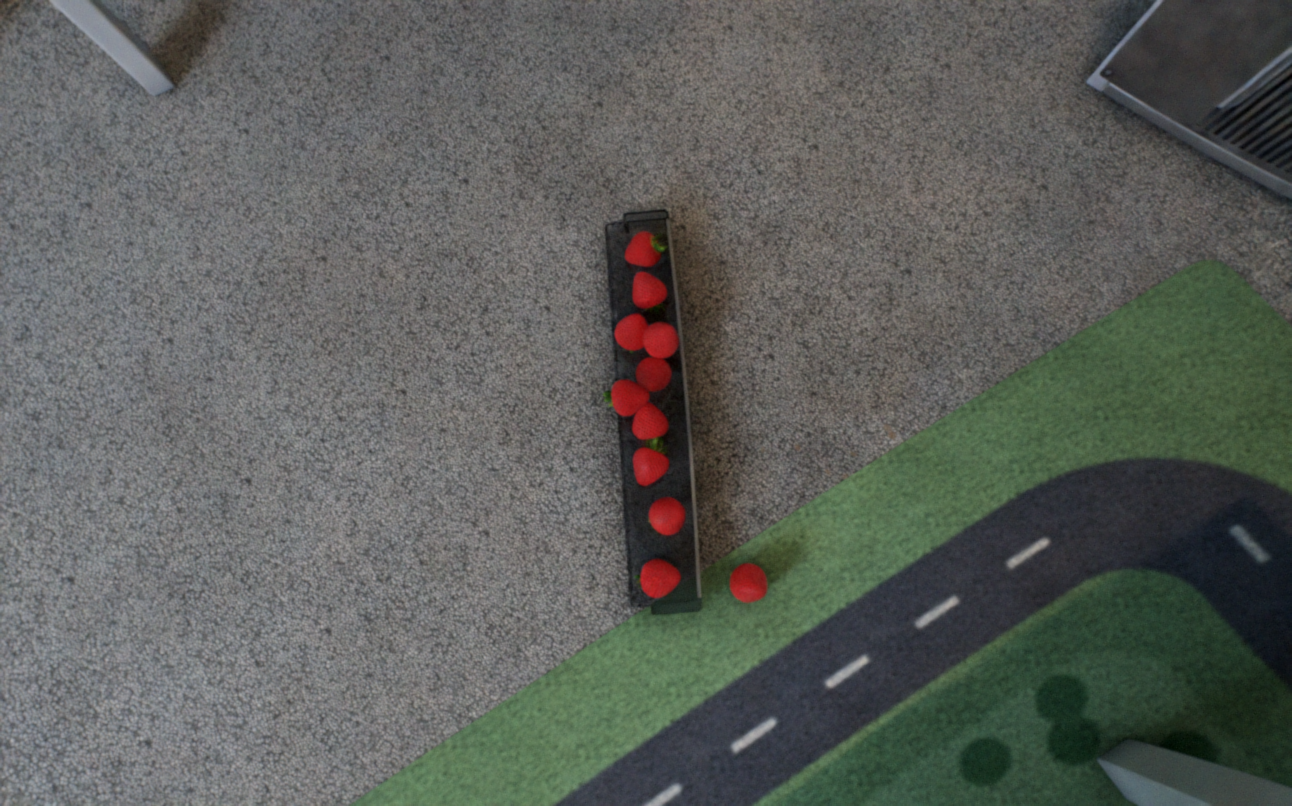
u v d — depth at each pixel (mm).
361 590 938
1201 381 973
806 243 1023
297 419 982
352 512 958
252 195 1045
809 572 931
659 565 897
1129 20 1079
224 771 900
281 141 1061
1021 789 882
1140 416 965
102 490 967
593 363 993
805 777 885
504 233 1031
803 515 948
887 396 980
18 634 935
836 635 916
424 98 1073
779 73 1074
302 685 917
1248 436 959
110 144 1061
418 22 1096
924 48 1078
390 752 901
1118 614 918
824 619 920
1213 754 889
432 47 1088
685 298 1010
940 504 946
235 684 919
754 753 891
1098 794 881
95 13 960
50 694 921
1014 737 892
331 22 1097
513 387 988
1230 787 731
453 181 1047
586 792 885
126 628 934
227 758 903
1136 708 898
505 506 957
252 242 1032
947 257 1017
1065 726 894
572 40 1088
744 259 1020
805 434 971
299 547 950
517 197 1042
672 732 896
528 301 1012
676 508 895
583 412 980
